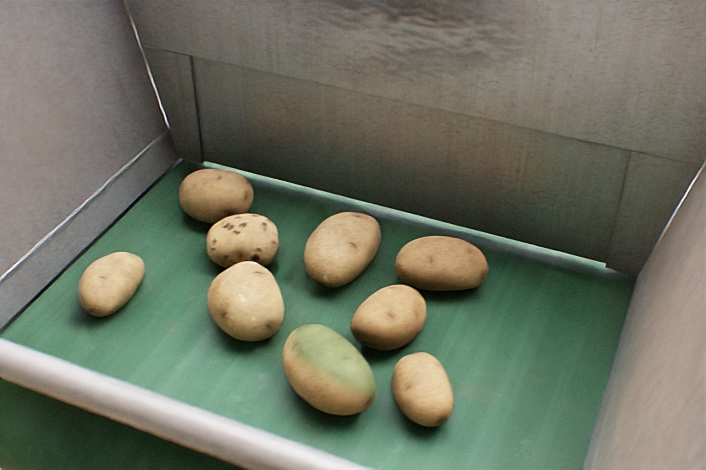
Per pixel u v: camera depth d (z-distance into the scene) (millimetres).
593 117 892
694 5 791
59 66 960
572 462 796
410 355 841
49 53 945
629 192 925
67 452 822
